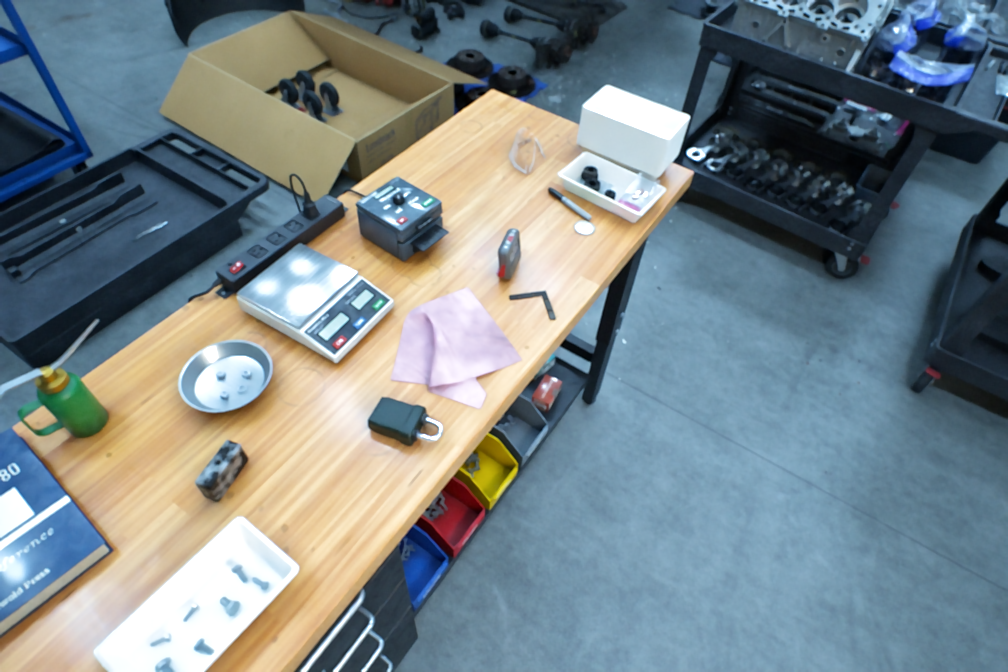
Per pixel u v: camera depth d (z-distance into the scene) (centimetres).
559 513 196.9
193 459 98.9
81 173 263.2
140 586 86.4
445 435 104.2
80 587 85.9
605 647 172.8
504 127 163.6
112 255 242.8
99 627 82.8
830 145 297.4
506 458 180.6
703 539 194.1
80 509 92.6
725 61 391.5
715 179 273.4
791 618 180.5
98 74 344.2
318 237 133.0
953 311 238.9
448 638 172.0
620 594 182.1
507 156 155.5
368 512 95.0
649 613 179.2
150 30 378.8
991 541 199.1
